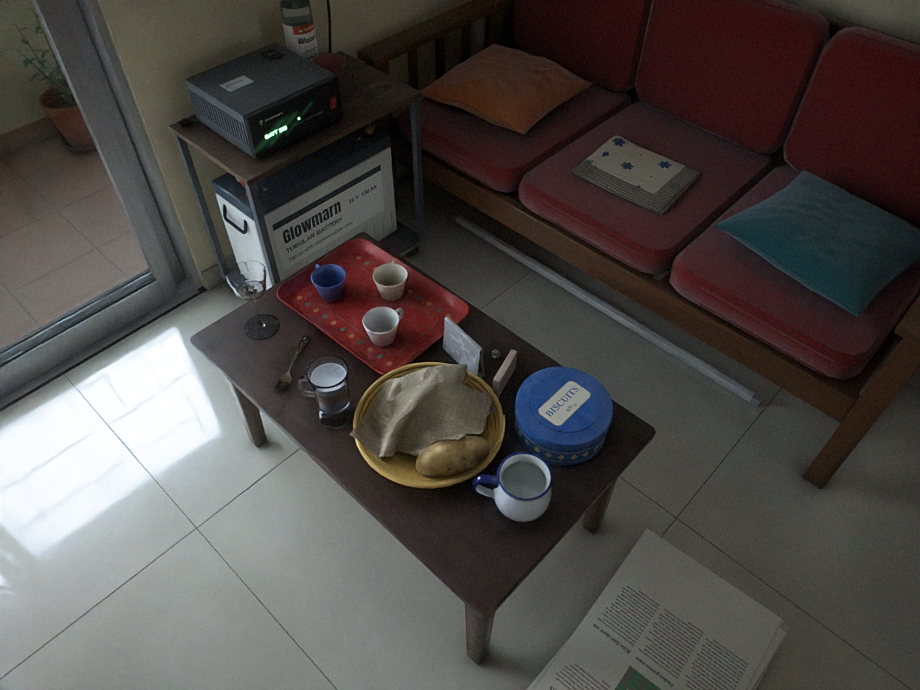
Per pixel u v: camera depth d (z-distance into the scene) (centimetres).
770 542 168.7
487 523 125.9
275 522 171.1
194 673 147.8
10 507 173.0
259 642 152.1
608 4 211.2
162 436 187.4
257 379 147.3
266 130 165.4
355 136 205.4
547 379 138.1
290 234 197.5
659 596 151.2
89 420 190.6
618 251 184.6
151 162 189.2
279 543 167.5
